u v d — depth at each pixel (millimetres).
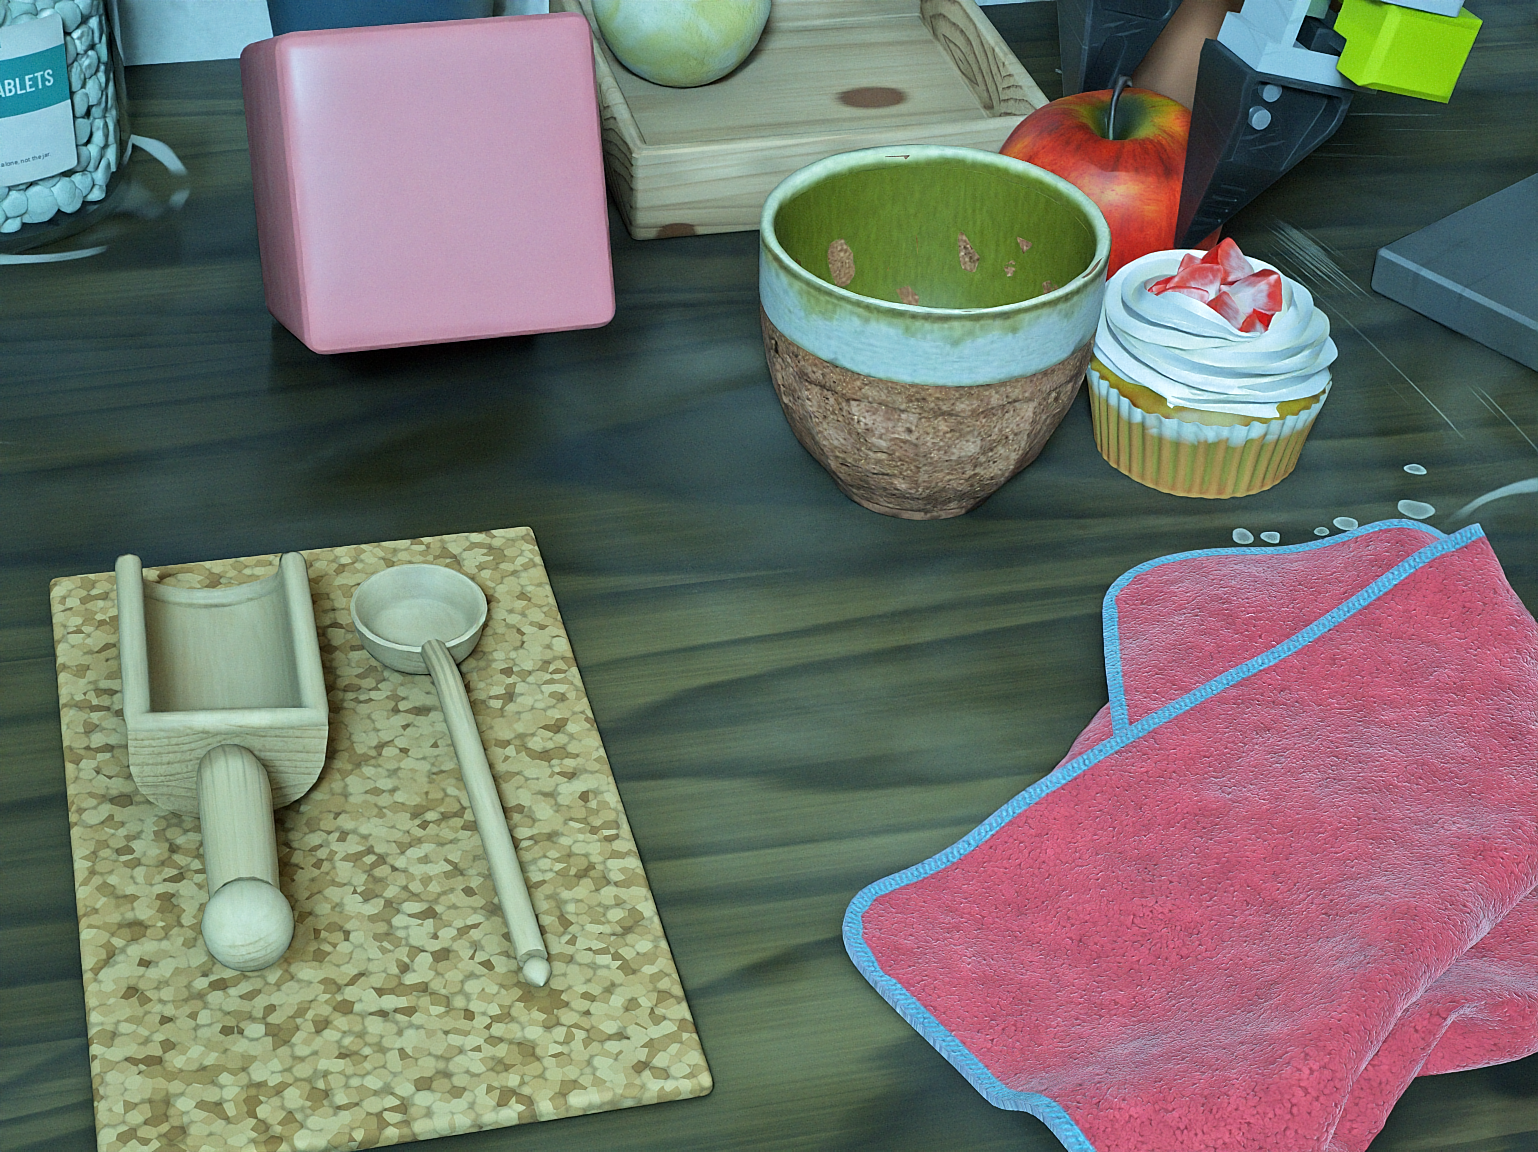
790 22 969
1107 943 600
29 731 654
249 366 787
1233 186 772
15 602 694
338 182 685
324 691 615
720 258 848
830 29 968
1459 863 593
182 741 602
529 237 698
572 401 779
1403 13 720
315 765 613
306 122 681
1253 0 756
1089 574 722
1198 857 610
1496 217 856
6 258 831
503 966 589
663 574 714
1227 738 641
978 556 726
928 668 687
